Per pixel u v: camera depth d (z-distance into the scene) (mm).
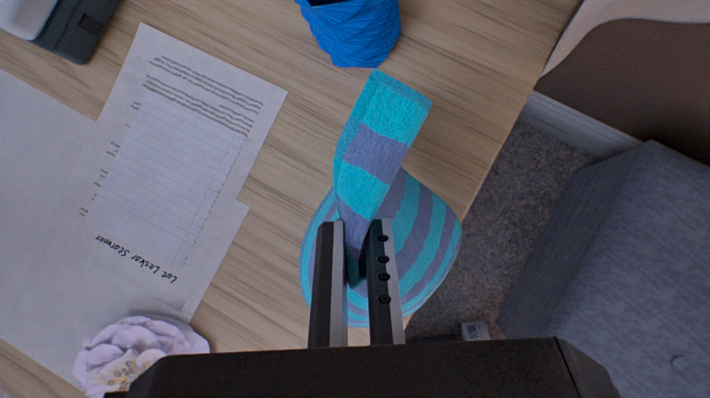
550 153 1127
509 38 411
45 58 462
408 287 245
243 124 434
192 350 414
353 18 329
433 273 301
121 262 439
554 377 106
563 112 980
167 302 432
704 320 655
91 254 443
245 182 431
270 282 423
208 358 114
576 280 712
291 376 109
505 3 413
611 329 672
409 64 419
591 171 935
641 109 816
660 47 625
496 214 1134
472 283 1131
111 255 441
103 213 444
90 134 451
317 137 425
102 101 452
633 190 700
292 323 418
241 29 440
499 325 1007
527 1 411
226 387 108
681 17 429
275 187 427
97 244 443
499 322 1018
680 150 892
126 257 439
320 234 167
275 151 429
